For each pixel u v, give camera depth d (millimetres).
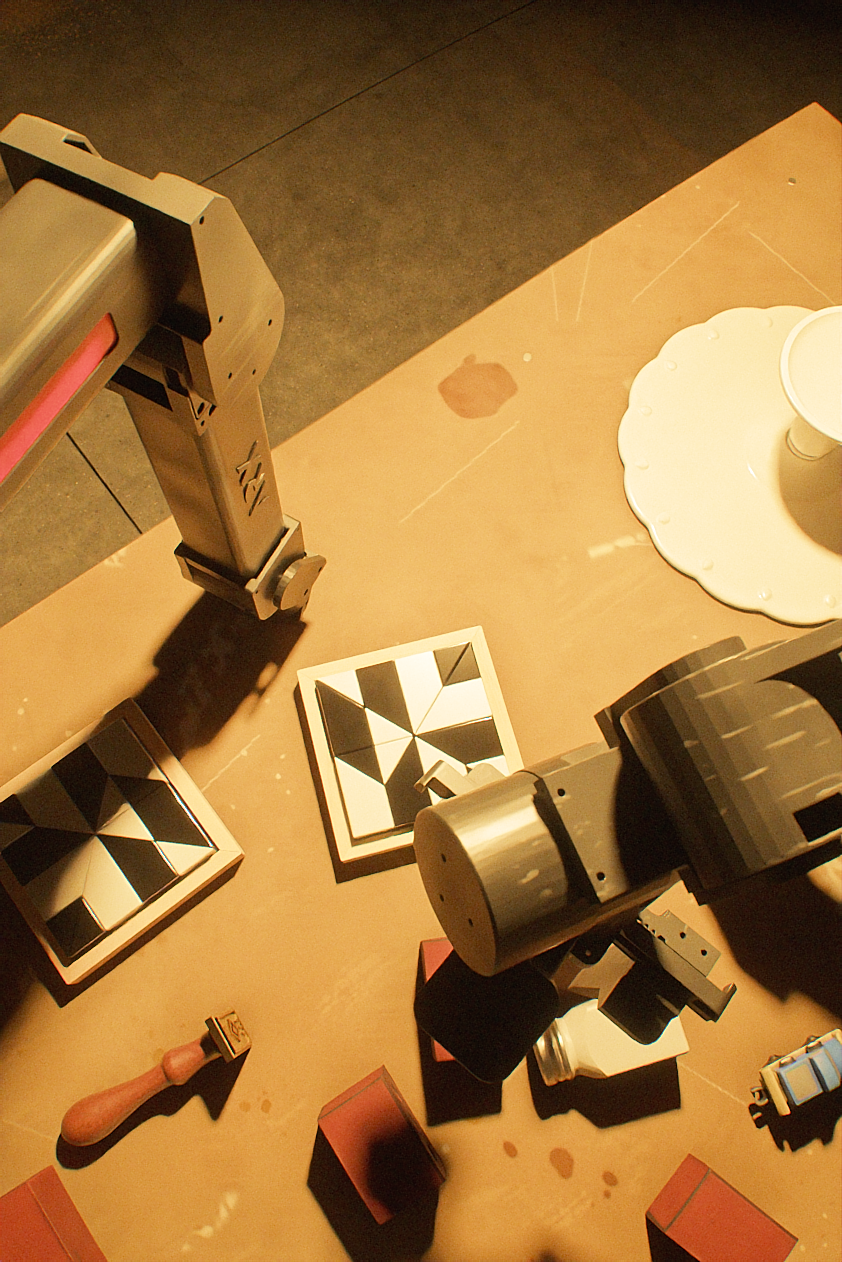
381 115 1938
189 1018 676
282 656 758
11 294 318
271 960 689
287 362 1760
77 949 659
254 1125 655
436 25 2018
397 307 1798
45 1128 653
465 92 1959
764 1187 643
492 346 845
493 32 2013
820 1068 620
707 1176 600
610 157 1909
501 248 1839
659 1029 443
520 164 1902
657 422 815
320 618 767
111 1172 645
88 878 674
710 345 839
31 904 678
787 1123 656
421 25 2018
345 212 1863
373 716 710
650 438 811
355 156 1905
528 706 746
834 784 286
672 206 893
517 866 326
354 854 690
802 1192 642
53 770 697
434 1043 624
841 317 709
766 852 283
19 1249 582
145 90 1958
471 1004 385
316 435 817
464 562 783
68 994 680
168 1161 647
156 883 673
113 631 763
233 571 616
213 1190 642
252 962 688
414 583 777
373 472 807
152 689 749
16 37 2012
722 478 800
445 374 836
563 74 1977
